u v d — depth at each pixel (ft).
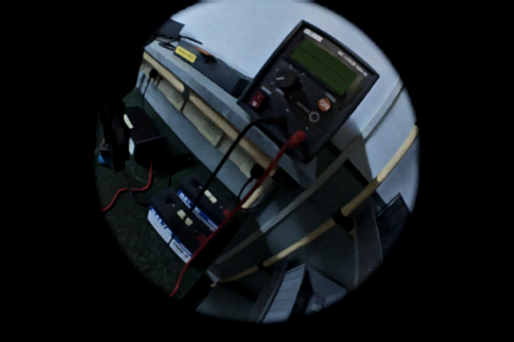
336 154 1.530
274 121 0.539
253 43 1.513
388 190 1.384
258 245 2.180
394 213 0.990
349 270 1.775
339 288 1.522
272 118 0.524
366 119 1.333
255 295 2.666
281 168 0.782
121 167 0.599
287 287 1.467
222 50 1.648
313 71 0.570
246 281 2.575
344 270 1.804
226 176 2.049
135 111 1.512
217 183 1.941
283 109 0.662
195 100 0.853
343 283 1.866
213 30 1.606
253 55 1.554
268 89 0.664
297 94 0.625
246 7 1.384
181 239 0.905
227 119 0.756
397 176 1.311
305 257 1.965
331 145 1.528
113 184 1.019
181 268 0.953
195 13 1.599
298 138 0.538
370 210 1.288
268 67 0.639
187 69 0.824
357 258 0.946
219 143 1.584
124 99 1.808
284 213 1.854
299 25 0.525
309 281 1.658
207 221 1.245
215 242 1.333
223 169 2.038
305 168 0.740
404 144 1.050
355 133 1.410
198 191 1.266
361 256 0.939
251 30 1.471
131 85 0.416
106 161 0.572
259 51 1.520
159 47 0.912
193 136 2.082
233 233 1.533
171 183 1.506
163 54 0.811
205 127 1.561
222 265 2.653
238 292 2.555
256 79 0.660
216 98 0.747
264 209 1.980
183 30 1.736
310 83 0.594
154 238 0.995
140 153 1.364
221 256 2.561
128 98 1.889
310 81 0.592
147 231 0.995
